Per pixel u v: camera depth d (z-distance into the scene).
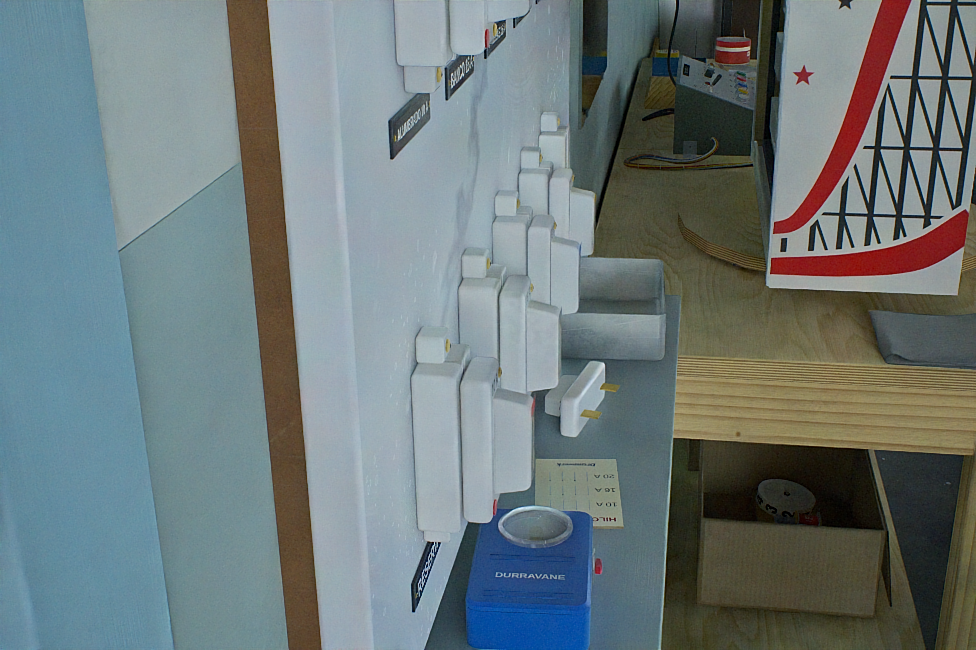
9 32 0.284
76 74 0.316
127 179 0.374
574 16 1.683
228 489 0.468
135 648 0.367
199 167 0.428
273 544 0.524
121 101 0.367
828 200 1.669
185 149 0.415
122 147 0.369
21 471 0.298
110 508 0.347
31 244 0.298
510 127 0.858
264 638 0.518
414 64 0.520
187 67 0.414
